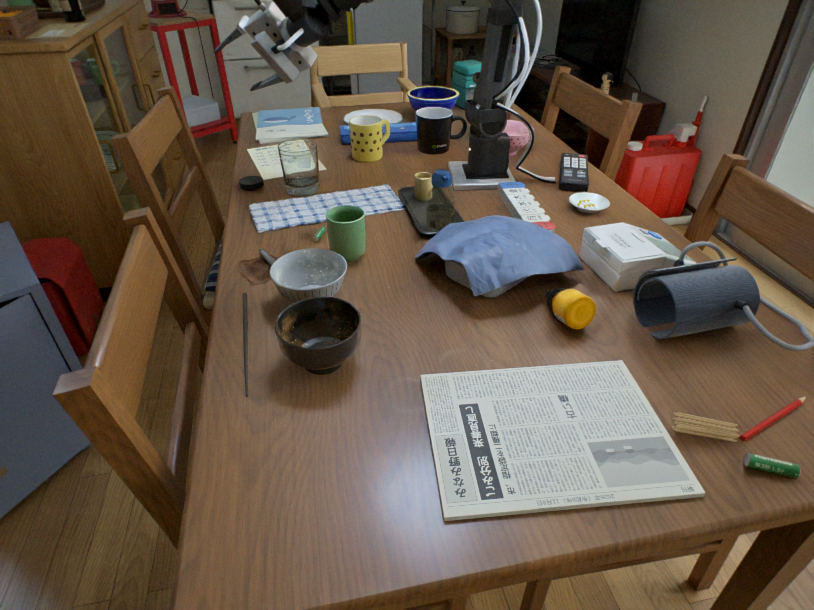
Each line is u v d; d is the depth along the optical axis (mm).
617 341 750
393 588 477
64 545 1243
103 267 1907
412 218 1023
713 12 2257
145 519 1295
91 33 1698
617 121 1269
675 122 2567
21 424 1257
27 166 1661
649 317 787
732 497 550
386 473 575
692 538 522
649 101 2593
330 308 730
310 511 539
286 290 756
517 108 1638
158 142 1221
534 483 556
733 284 722
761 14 2032
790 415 639
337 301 720
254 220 1042
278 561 498
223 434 619
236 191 1158
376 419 636
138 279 704
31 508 1321
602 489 550
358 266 911
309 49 996
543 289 854
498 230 864
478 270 778
